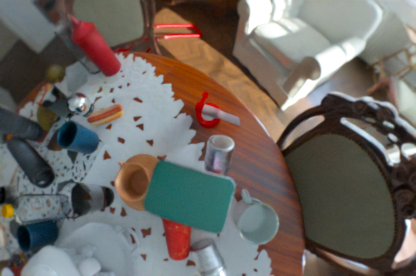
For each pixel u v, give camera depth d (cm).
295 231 34.3
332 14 94.8
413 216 16.5
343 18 89.4
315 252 41.9
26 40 136.2
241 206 32.4
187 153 40.4
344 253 31.6
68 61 152.5
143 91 46.2
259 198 37.1
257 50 118.1
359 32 85.6
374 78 137.4
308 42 102.9
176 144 41.1
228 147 31.3
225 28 165.3
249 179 38.6
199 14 174.8
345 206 30.7
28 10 117.6
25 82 145.0
